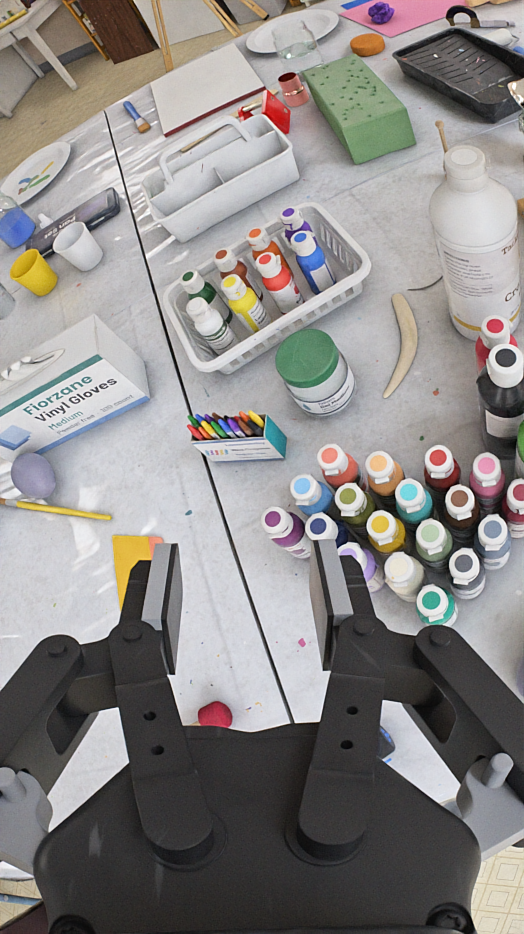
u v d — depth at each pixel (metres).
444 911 0.071
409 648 0.136
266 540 0.635
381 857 0.082
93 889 0.074
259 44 1.088
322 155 0.851
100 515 0.721
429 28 0.922
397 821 0.088
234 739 0.108
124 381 0.727
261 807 0.093
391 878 0.077
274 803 0.094
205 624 0.623
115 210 0.978
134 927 0.068
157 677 0.122
